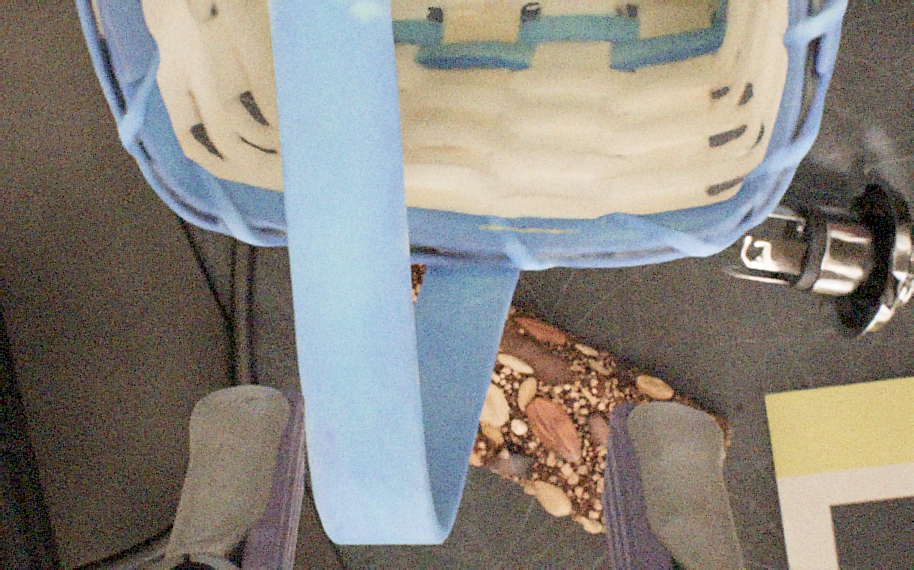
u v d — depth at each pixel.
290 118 0.362
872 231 0.570
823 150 0.593
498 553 0.642
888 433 0.615
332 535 0.391
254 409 0.270
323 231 0.366
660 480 0.263
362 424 0.375
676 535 0.254
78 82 0.602
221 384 0.628
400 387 0.372
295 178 0.365
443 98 0.550
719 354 0.615
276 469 0.263
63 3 0.595
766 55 0.504
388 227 0.365
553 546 0.639
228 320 0.623
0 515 0.573
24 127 0.608
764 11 0.517
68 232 0.617
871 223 0.572
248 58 0.533
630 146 0.525
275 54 0.359
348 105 0.360
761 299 0.608
